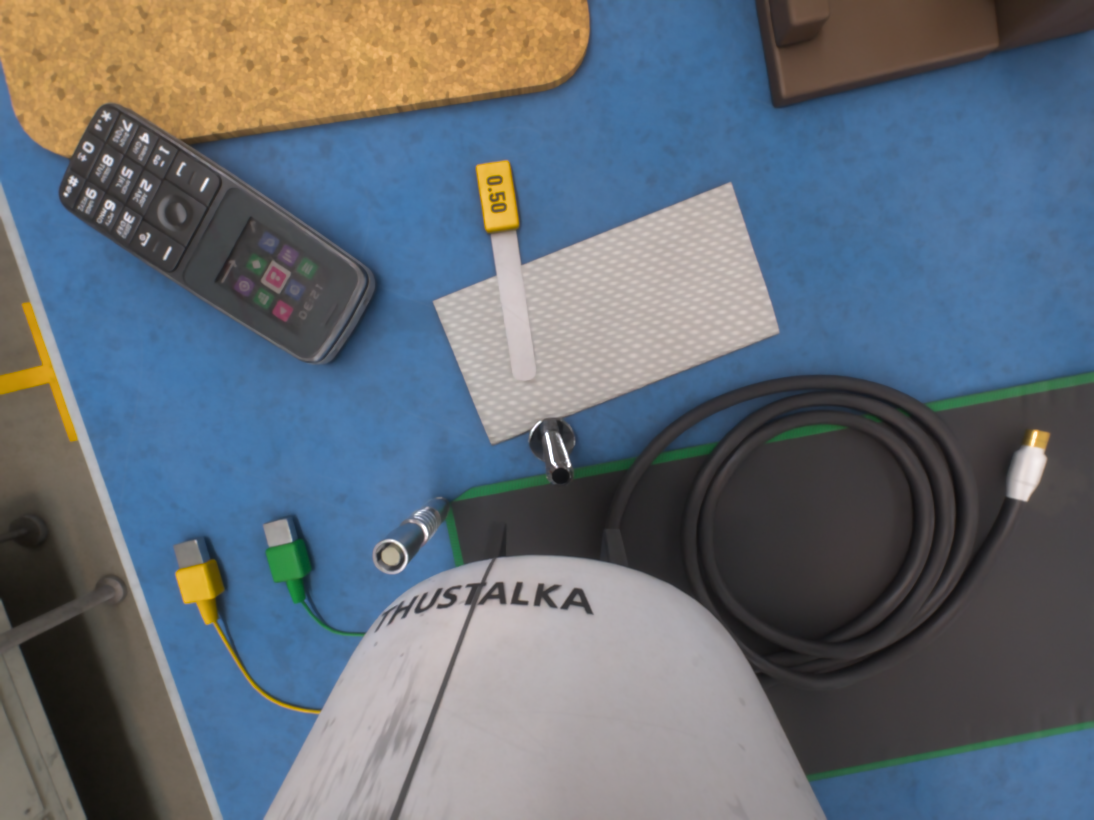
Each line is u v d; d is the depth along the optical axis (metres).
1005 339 0.185
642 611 0.058
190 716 0.196
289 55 0.165
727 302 0.179
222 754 0.198
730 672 0.055
